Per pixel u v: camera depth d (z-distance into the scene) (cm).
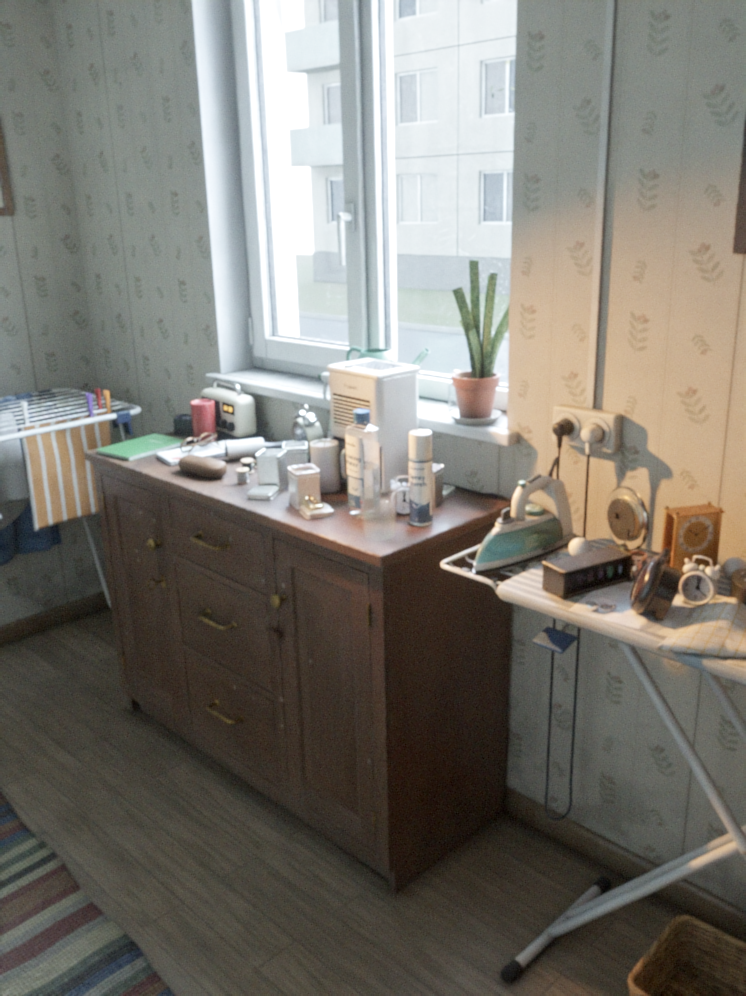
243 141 265.2
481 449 216.1
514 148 189.6
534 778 230.0
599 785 215.3
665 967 184.4
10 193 303.9
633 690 201.6
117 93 287.6
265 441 267.1
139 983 188.4
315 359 266.0
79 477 295.0
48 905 210.0
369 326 249.9
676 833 202.7
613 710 206.9
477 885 213.7
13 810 243.3
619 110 171.4
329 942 198.6
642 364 180.8
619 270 179.4
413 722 202.1
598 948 195.0
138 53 274.6
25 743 275.0
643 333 179.0
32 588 342.0
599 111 174.3
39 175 311.2
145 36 270.1
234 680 236.3
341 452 216.9
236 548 220.4
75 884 216.3
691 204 166.0
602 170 175.7
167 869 221.6
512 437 205.6
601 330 185.5
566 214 184.7
